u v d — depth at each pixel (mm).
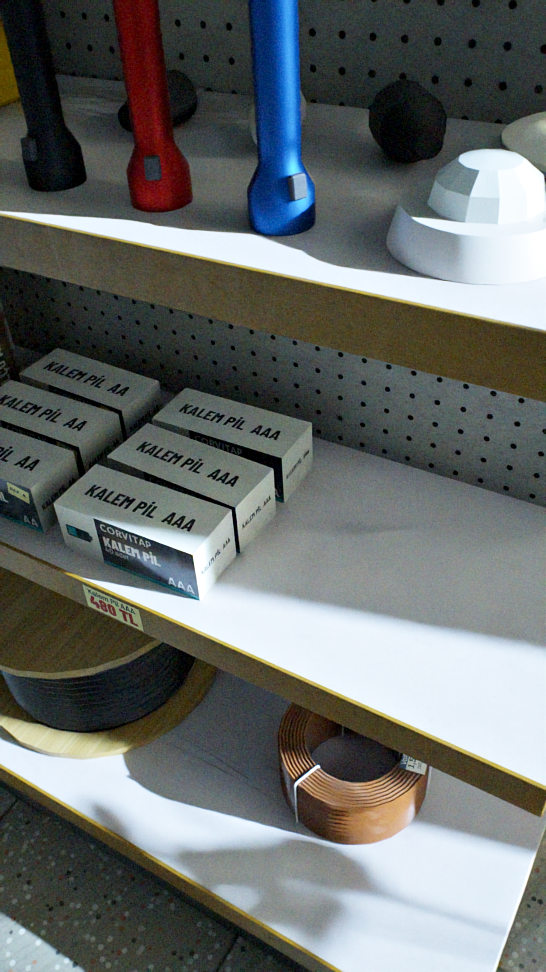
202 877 822
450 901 792
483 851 827
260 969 883
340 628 661
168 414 808
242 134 594
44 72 490
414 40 595
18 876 975
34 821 1026
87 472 745
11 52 483
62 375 874
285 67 406
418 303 381
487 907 786
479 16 564
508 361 372
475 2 560
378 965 752
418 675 622
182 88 597
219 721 960
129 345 952
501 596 678
